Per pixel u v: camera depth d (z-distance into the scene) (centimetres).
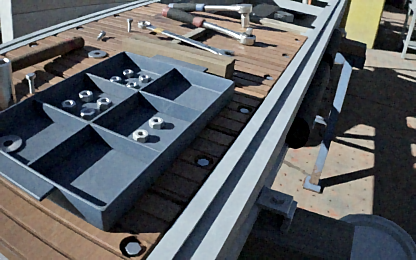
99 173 34.8
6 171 28.6
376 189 155.8
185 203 34.1
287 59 75.1
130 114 46.1
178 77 57.0
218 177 37.7
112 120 43.3
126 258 26.7
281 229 48.0
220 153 41.8
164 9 84.2
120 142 37.9
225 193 37.3
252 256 51.1
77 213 28.9
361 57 146.6
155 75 58.1
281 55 77.0
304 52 81.2
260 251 47.8
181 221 31.2
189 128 40.7
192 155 40.7
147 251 27.6
